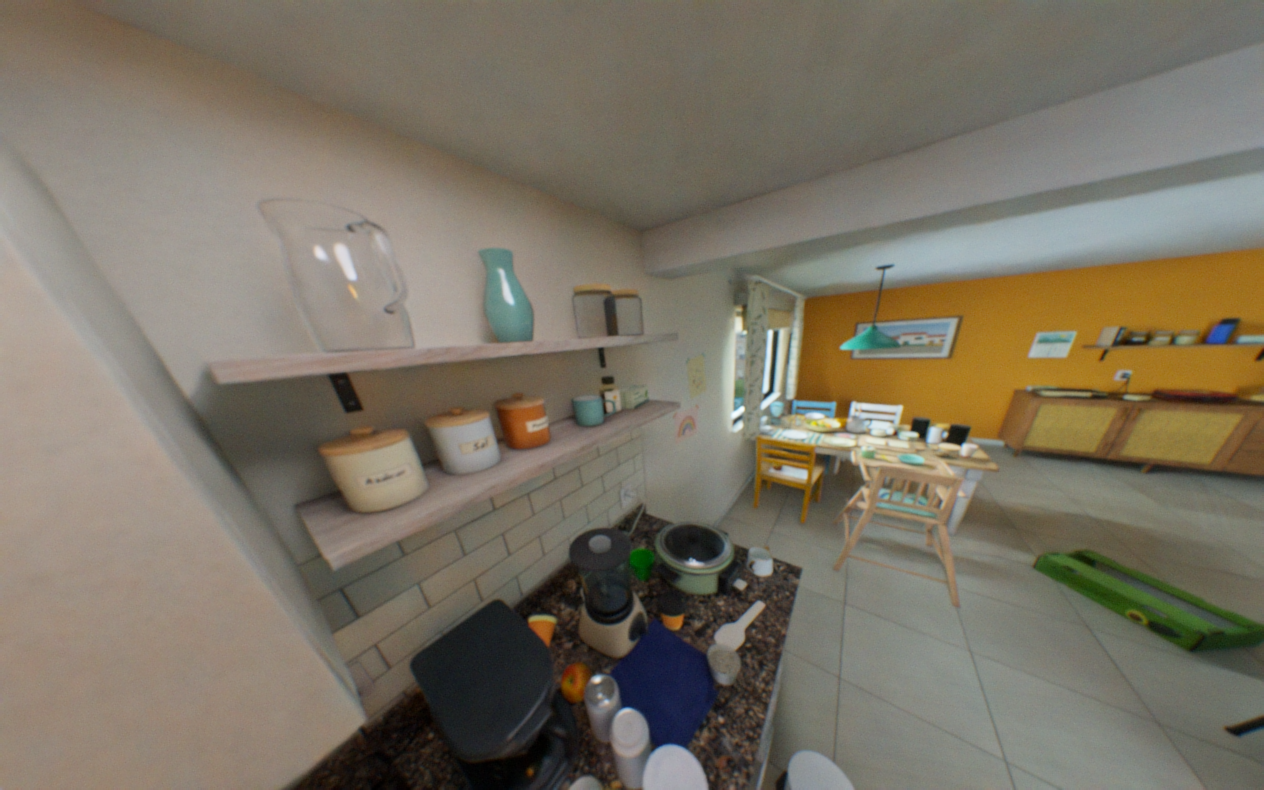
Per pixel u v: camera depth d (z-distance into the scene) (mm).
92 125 319
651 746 586
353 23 339
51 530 164
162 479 189
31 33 291
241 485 391
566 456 632
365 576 572
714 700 652
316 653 262
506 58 392
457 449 531
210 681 216
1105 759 1009
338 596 543
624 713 535
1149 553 1832
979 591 1650
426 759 588
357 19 335
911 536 2099
